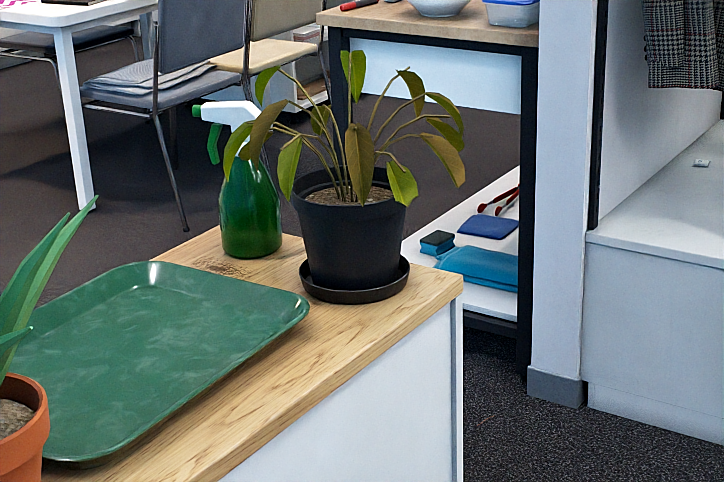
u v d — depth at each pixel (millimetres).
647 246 2441
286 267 1467
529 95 2517
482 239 3267
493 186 3682
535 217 2567
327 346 1258
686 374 2501
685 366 2496
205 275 1392
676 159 2954
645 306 2500
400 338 1314
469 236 3292
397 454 1381
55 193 4264
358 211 1297
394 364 1330
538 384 2719
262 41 4505
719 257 2358
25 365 1236
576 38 2356
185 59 3751
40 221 3993
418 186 4175
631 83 2594
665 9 2296
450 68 2660
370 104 5249
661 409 2570
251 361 1232
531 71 2493
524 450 2525
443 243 3166
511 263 3021
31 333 1293
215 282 1382
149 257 3647
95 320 1334
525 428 2609
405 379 1361
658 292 2470
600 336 2595
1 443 869
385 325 1300
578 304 2582
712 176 2821
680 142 2996
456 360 1453
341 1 5273
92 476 1038
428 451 1452
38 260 836
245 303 1352
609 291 2540
